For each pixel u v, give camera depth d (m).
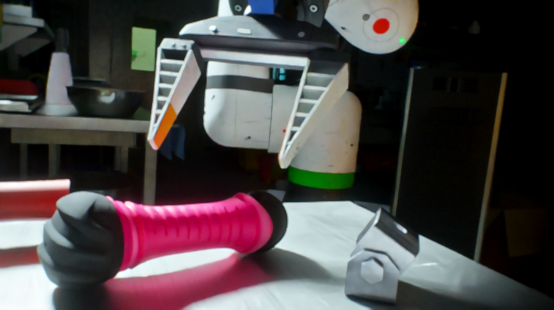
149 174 1.465
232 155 6.134
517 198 2.692
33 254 0.311
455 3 6.602
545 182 2.817
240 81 0.831
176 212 0.297
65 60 1.770
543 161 3.039
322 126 0.835
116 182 2.286
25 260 0.301
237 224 0.318
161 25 7.169
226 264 0.321
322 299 0.279
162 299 0.262
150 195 1.478
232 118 0.834
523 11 6.795
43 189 0.327
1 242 0.328
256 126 0.837
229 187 4.167
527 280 2.367
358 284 0.280
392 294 0.274
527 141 4.179
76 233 0.243
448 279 0.329
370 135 2.629
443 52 5.146
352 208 0.513
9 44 1.816
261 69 0.852
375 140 2.648
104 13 5.651
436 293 0.303
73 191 1.879
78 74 5.643
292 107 0.833
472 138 1.559
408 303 0.284
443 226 1.657
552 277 2.078
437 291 0.306
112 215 0.258
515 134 7.417
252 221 0.323
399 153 1.686
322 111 0.358
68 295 0.258
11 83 1.670
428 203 1.667
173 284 0.283
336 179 0.855
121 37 5.735
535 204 2.593
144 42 9.373
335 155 0.845
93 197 0.261
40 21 1.795
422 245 0.402
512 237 2.190
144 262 0.283
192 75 0.406
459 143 1.608
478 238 1.621
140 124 1.403
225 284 0.289
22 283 0.268
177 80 0.383
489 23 7.907
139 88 5.923
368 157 4.476
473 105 1.579
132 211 0.276
